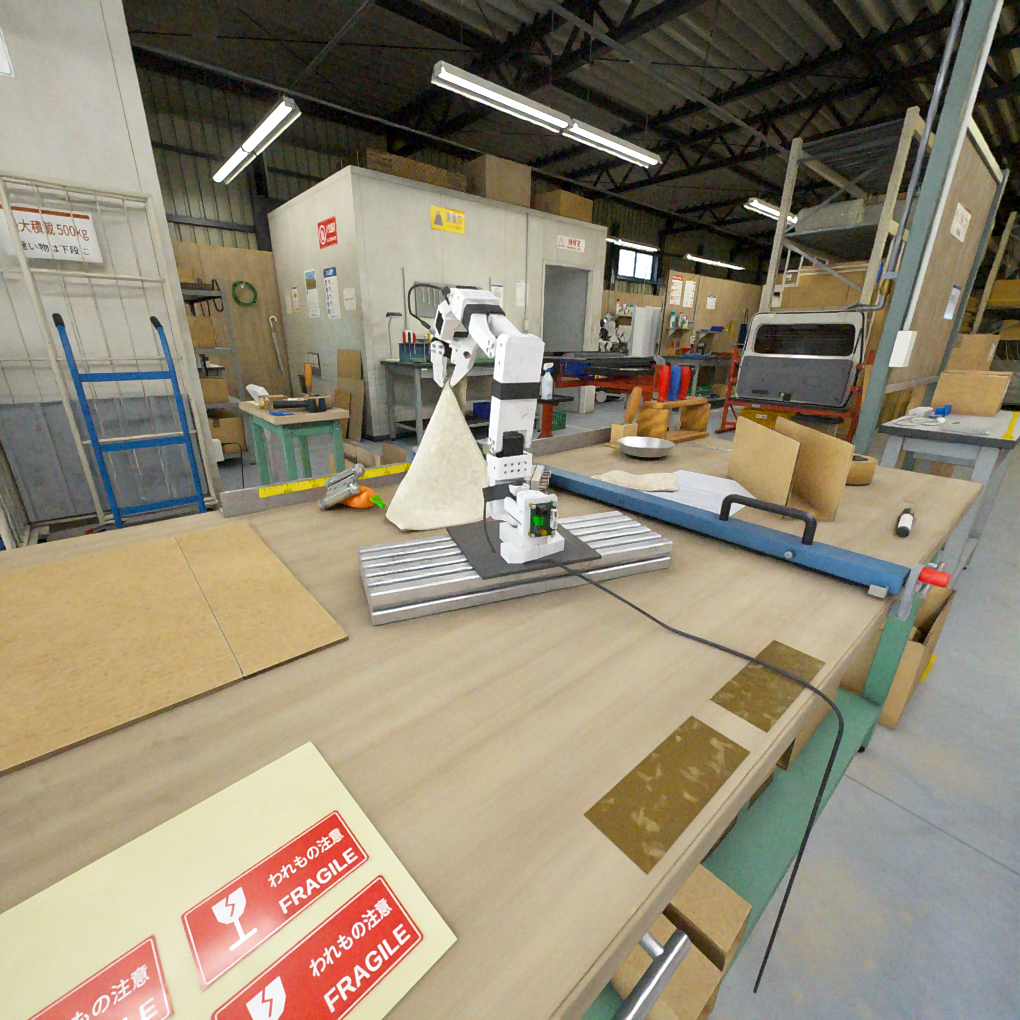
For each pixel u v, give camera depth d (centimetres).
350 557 68.6
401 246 484.8
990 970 89.0
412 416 545.9
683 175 729.0
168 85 536.2
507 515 63.2
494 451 60.4
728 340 905.6
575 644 49.8
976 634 191.9
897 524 84.0
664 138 730.1
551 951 24.9
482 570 55.3
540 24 450.5
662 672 45.8
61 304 221.2
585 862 29.1
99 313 225.2
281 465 423.9
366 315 480.8
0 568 64.0
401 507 83.9
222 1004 22.6
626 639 50.8
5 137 197.5
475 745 37.4
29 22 193.5
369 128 666.1
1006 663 174.7
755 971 88.4
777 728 39.4
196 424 255.8
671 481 101.6
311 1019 22.1
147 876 27.9
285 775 34.4
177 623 51.6
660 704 41.8
